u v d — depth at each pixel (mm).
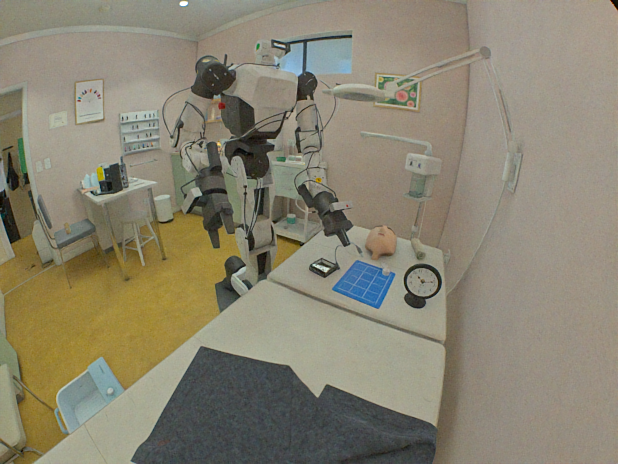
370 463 286
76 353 945
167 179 2913
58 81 1110
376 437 317
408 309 678
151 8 1244
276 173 2157
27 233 2314
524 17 230
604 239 131
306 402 406
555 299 250
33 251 1909
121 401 345
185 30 2002
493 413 303
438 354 510
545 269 311
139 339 1183
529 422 177
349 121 1997
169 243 2324
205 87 635
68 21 734
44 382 664
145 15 1337
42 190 1402
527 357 282
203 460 279
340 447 300
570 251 228
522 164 480
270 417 380
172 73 2326
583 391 93
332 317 652
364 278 825
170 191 3019
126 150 2195
